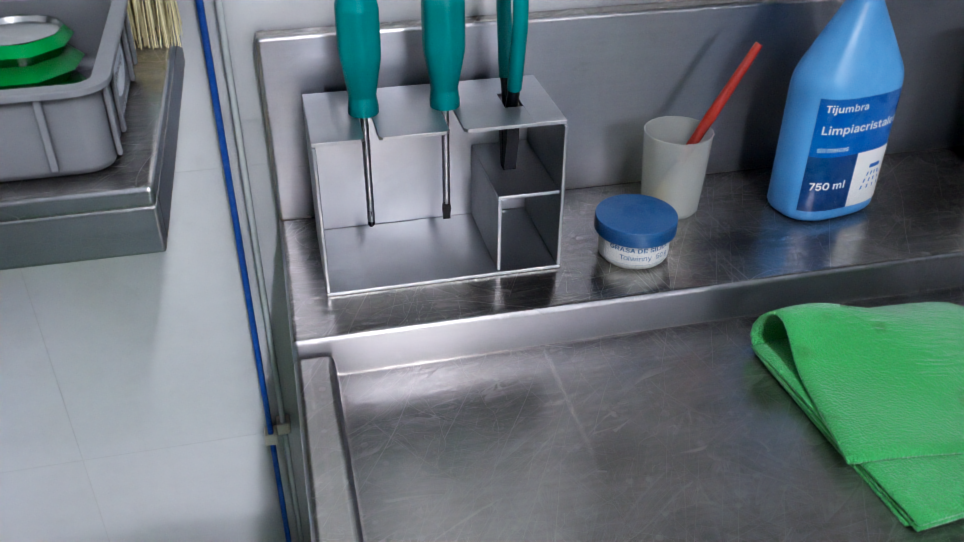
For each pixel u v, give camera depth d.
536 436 0.629
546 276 0.732
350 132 0.656
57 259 0.477
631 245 0.721
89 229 0.472
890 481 0.580
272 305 0.878
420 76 0.760
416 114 0.682
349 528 0.534
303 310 0.692
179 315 0.861
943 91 0.890
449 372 0.686
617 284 0.722
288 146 0.768
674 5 0.784
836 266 0.745
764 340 0.705
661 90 0.819
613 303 0.708
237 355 0.900
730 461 0.610
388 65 0.749
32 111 0.450
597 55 0.786
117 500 0.966
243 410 0.939
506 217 0.804
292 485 0.990
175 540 1.016
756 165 0.887
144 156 0.496
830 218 0.806
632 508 0.576
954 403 0.633
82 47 0.589
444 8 0.640
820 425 0.631
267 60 0.724
